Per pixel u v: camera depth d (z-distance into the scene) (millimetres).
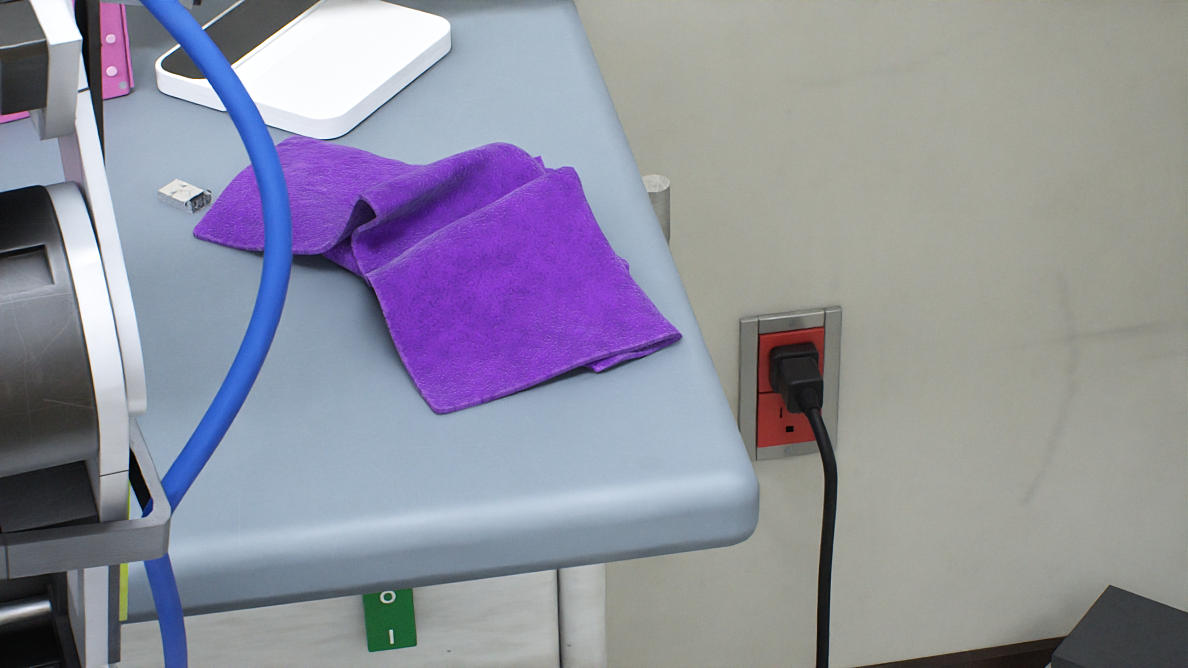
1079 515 2136
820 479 2070
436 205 1160
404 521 1031
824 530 1984
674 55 1849
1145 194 1980
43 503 620
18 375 564
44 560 620
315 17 1304
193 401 1087
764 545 2095
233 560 1022
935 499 2101
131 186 1212
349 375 1099
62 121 572
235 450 1062
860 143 1913
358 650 1186
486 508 1035
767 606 2129
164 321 1131
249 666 1180
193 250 1171
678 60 1851
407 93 1269
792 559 2108
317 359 1108
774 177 1916
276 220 601
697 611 2119
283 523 1028
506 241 1116
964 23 1875
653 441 1063
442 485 1044
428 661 1196
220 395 614
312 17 1304
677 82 1861
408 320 1103
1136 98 1933
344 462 1056
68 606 780
